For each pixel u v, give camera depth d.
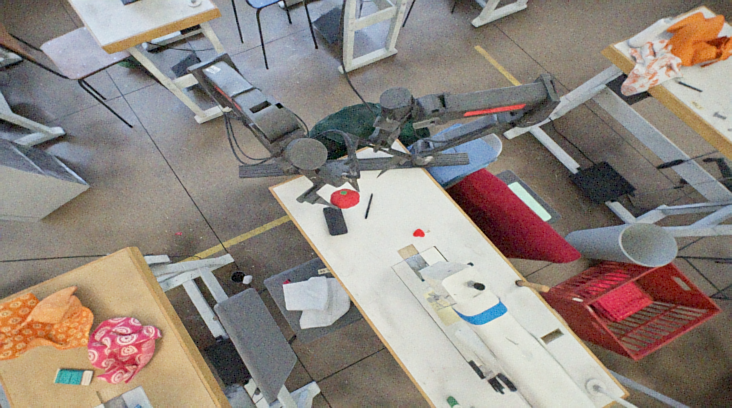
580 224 1.582
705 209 1.373
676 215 1.596
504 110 0.509
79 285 0.782
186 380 0.723
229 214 1.593
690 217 1.594
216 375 1.387
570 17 1.952
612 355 1.413
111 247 1.545
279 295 1.054
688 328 1.190
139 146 1.698
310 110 1.763
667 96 0.951
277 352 0.807
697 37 0.897
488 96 0.486
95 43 1.347
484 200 0.844
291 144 0.362
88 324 0.716
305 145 0.359
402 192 0.852
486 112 0.511
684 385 1.380
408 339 0.748
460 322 0.759
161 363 0.733
